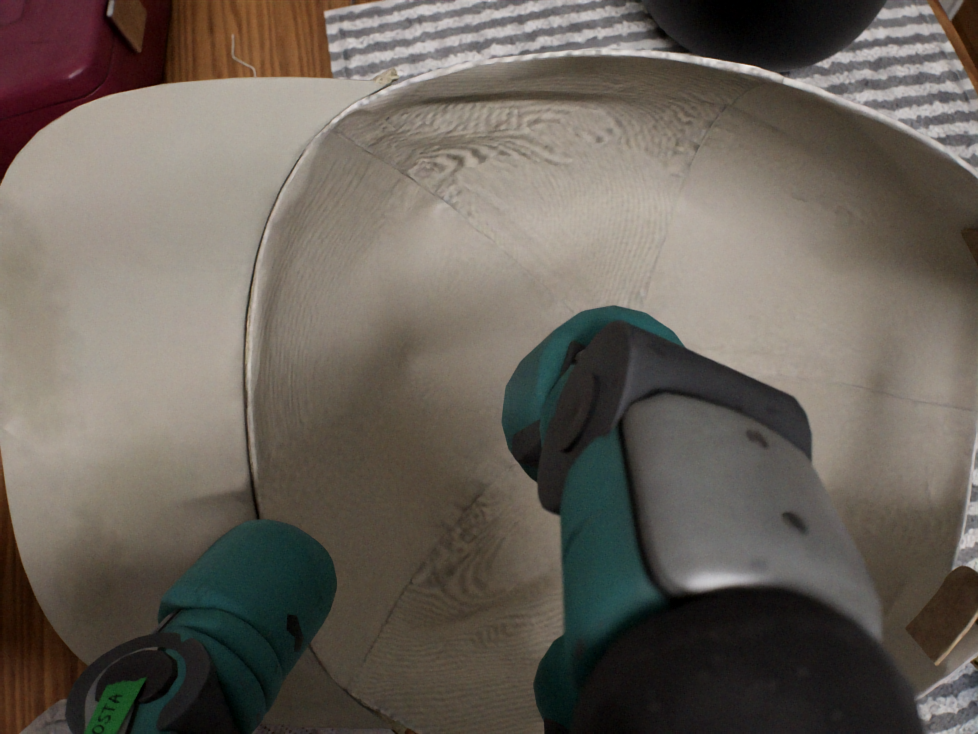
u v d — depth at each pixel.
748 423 0.062
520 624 0.215
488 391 0.262
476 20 0.321
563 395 0.085
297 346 0.188
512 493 0.250
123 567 0.170
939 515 0.183
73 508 0.170
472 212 0.222
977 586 0.146
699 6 0.252
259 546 0.122
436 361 0.256
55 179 0.148
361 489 0.217
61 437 0.168
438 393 0.256
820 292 0.218
